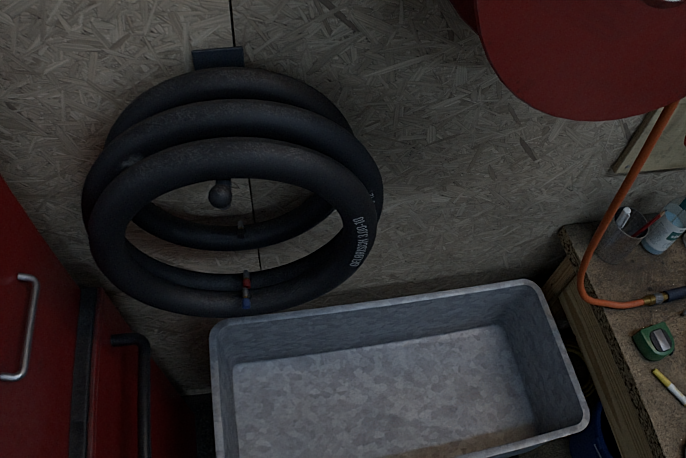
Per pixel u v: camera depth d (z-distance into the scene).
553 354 1.026
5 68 0.501
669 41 0.408
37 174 0.644
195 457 1.333
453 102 0.687
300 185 0.493
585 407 0.924
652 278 0.959
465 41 0.603
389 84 0.641
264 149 0.458
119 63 0.536
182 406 1.279
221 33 0.534
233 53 0.552
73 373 0.672
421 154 0.766
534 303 1.096
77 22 0.481
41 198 0.683
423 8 0.554
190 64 0.559
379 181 0.617
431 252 1.022
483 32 0.375
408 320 1.130
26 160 0.619
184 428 1.256
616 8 0.371
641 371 0.830
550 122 0.756
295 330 1.062
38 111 0.561
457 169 0.813
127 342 0.787
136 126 0.488
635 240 0.901
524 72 0.416
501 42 0.386
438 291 1.183
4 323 0.495
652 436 0.767
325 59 0.591
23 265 0.561
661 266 0.980
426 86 0.655
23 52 0.492
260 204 0.794
